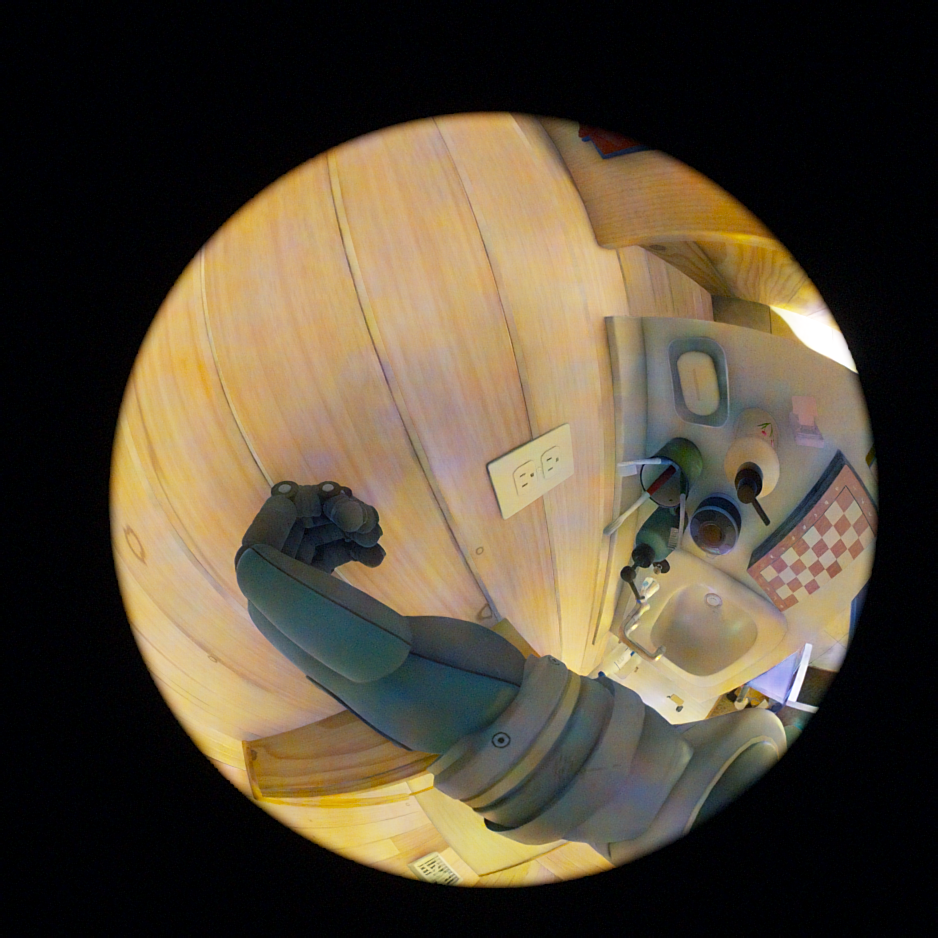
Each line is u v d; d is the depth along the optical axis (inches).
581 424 11.38
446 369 7.01
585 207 5.65
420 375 6.66
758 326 14.45
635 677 46.16
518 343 7.94
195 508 3.60
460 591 11.24
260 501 5.15
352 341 5.14
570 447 11.16
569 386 10.02
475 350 7.22
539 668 2.20
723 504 10.18
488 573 11.80
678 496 12.12
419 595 9.95
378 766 7.00
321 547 4.75
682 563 15.77
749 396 7.08
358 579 8.04
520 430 9.52
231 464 4.22
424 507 8.54
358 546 4.89
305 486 3.39
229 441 3.99
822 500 3.83
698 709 30.97
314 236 2.72
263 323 3.34
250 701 5.83
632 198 3.68
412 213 3.74
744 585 10.94
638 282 9.75
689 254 7.19
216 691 4.21
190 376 2.33
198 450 3.31
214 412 3.37
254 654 5.90
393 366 6.11
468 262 5.58
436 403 7.31
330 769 6.15
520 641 12.72
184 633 3.24
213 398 3.20
